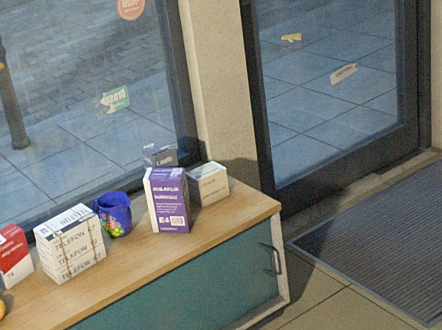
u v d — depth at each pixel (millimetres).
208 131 2288
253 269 2094
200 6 2139
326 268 2399
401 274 2305
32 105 4354
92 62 4874
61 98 4361
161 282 1924
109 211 1973
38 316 1779
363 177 2862
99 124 3872
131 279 1838
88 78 4594
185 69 2245
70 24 5899
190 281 1978
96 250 1927
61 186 3304
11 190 3370
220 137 2321
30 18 6370
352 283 2312
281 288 2159
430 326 2087
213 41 2200
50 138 3834
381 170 2882
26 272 1942
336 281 2332
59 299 1823
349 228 2574
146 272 1852
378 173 2865
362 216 2624
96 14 6028
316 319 2193
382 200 2693
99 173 3346
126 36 5266
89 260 1921
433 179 2757
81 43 5339
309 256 2471
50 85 4622
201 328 2048
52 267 1873
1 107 4430
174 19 2172
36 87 4639
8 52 5521
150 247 1951
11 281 1911
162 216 1978
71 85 4535
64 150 3663
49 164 3543
